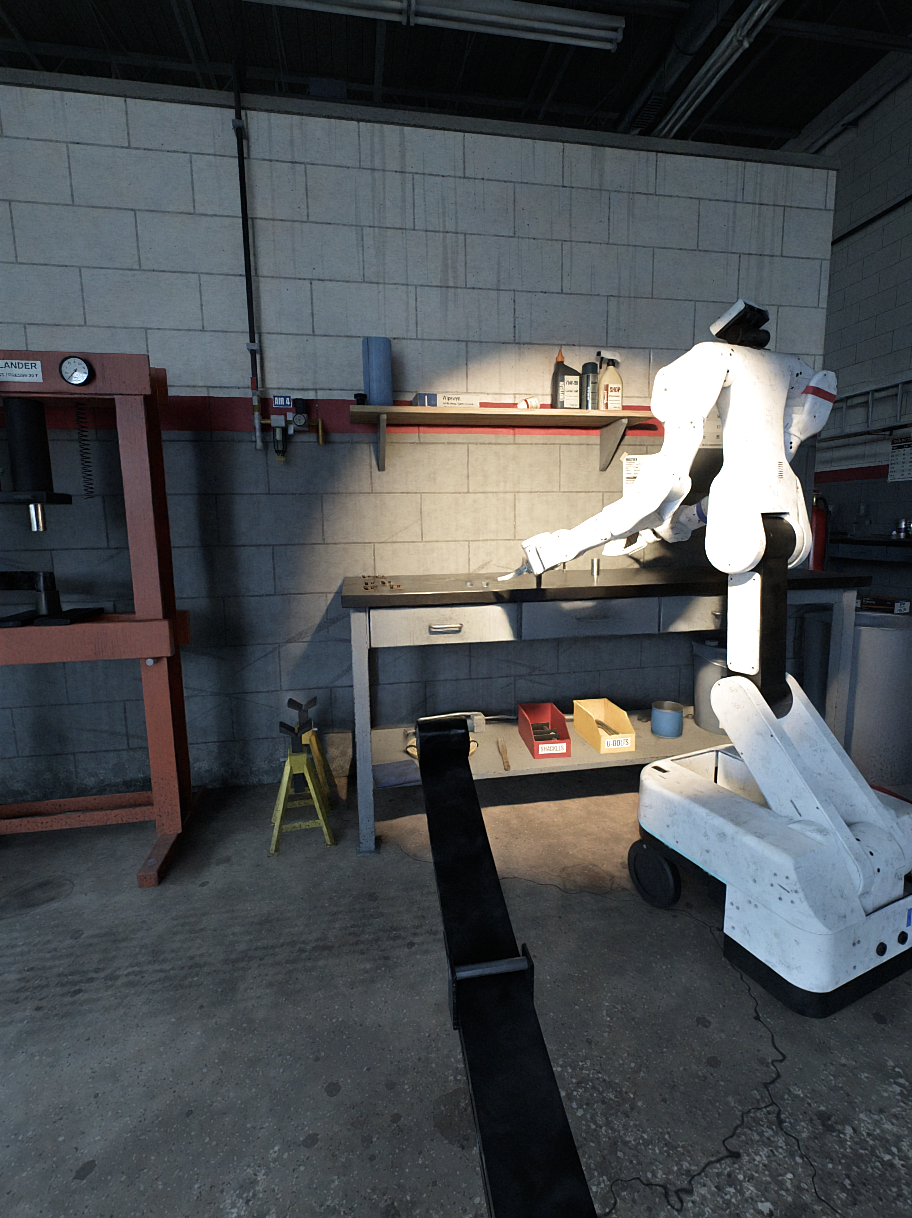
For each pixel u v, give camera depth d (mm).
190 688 2326
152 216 2074
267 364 2209
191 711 2340
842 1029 1230
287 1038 1229
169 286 2114
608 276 2391
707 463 2585
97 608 1975
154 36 5073
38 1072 1161
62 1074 1156
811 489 2696
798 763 1358
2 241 2005
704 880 1423
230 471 2239
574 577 2184
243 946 1500
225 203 2109
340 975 1398
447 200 2241
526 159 2271
